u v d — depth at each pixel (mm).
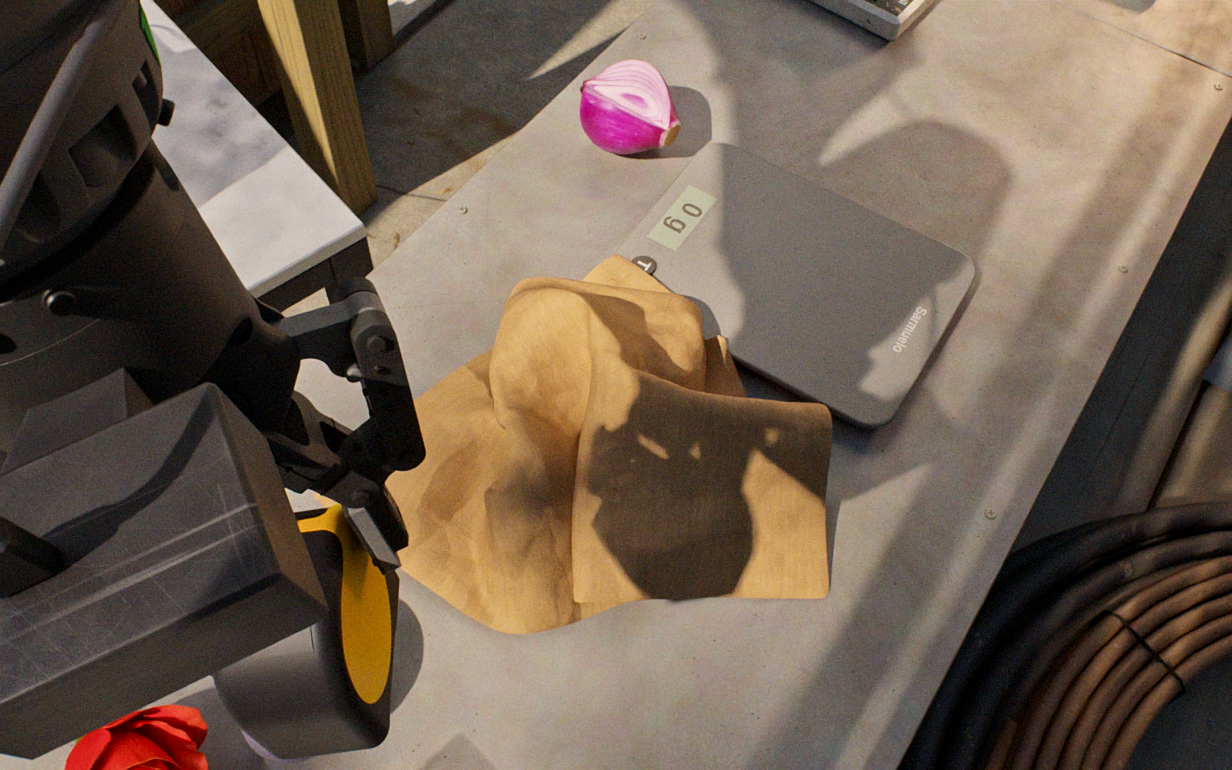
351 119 1869
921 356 694
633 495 594
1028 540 1214
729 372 689
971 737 997
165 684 208
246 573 192
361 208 2038
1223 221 1492
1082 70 879
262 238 824
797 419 608
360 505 328
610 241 763
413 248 754
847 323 707
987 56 884
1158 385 1336
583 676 590
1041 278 756
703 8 907
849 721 581
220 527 196
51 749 209
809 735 576
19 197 172
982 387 704
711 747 571
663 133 765
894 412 670
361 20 2174
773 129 830
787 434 605
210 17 1899
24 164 174
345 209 843
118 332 233
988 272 758
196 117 893
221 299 259
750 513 609
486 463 644
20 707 186
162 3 1842
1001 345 723
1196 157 828
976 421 689
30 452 215
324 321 292
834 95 853
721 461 598
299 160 870
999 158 820
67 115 197
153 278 236
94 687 194
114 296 229
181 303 245
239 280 277
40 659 188
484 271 745
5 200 171
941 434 683
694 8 907
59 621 190
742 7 910
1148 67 884
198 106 900
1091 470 1266
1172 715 1107
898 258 739
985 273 757
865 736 577
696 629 607
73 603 192
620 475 591
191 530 196
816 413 616
